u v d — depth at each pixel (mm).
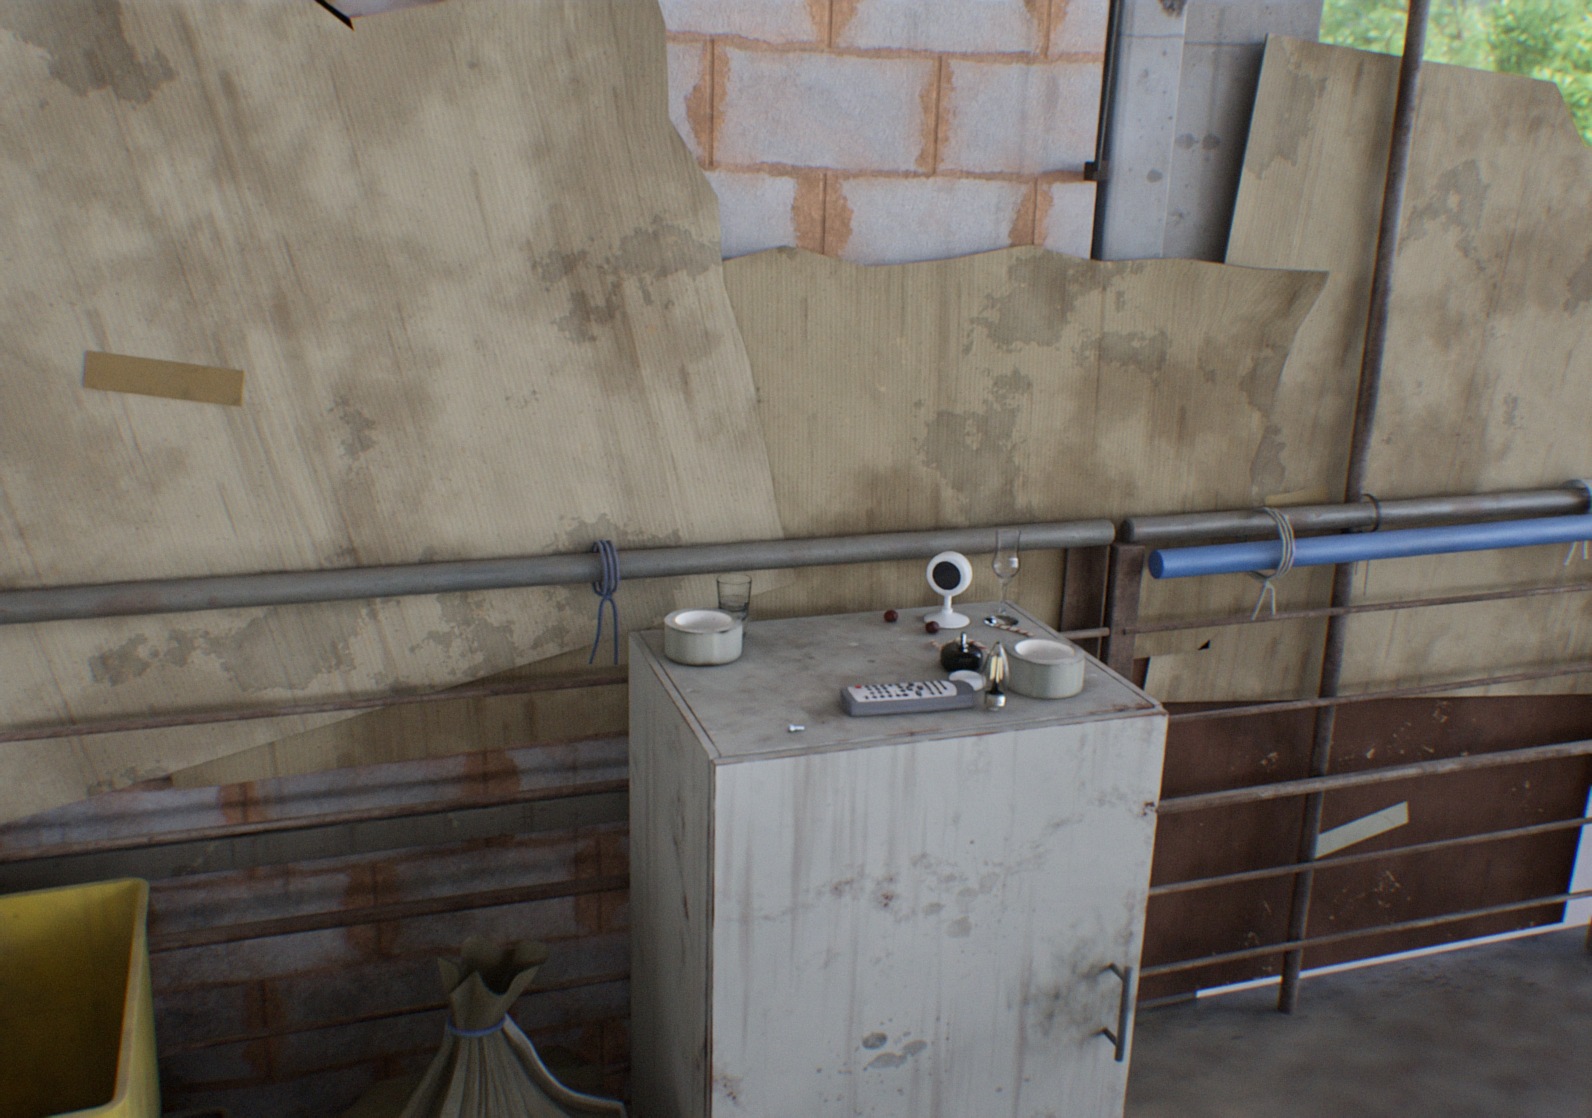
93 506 1852
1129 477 2354
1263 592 2384
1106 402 2298
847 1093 1829
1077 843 1831
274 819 1986
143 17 1714
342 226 1851
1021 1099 1927
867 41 2063
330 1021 2097
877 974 1790
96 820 2033
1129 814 1845
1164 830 2617
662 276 2004
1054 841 1819
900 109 2107
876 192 2132
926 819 1746
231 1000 2175
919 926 1789
